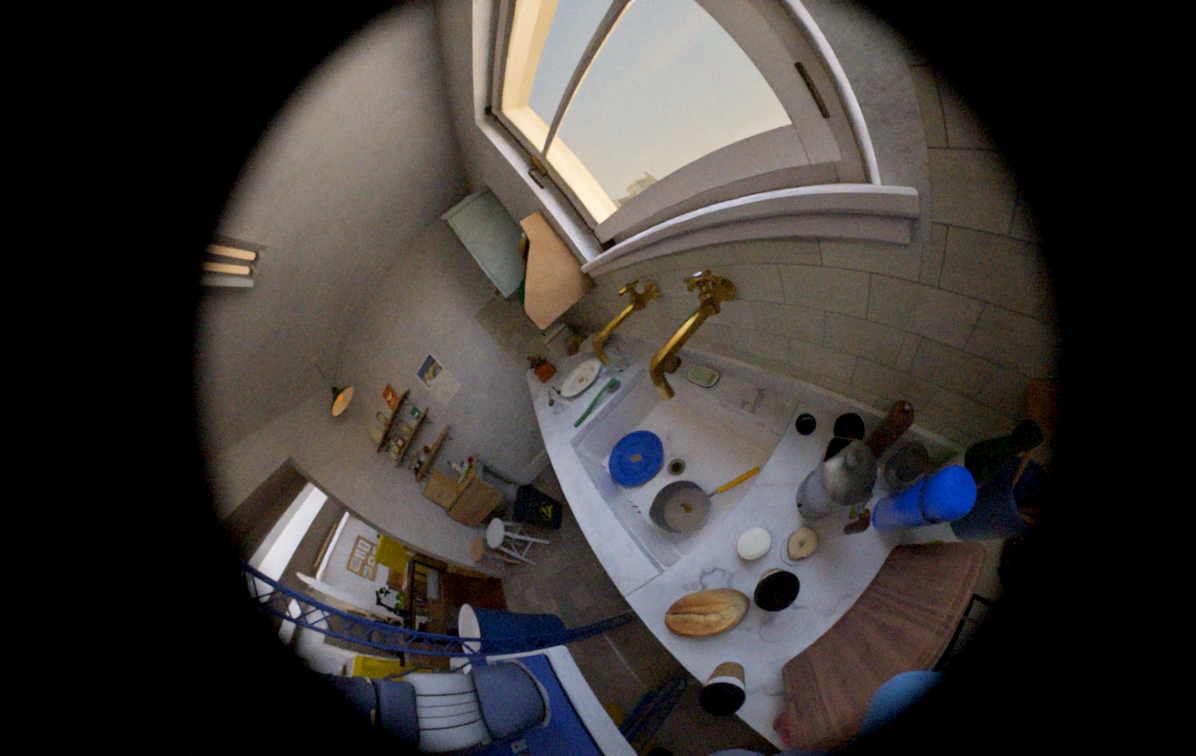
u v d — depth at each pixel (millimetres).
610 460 773
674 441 713
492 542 941
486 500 1308
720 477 522
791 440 314
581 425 739
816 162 70
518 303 1485
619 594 714
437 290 1039
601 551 345
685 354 647
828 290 171
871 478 80
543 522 1207
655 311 618
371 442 710
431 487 1007
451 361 1274
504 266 859
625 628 415
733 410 478
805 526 179
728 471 521
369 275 461
